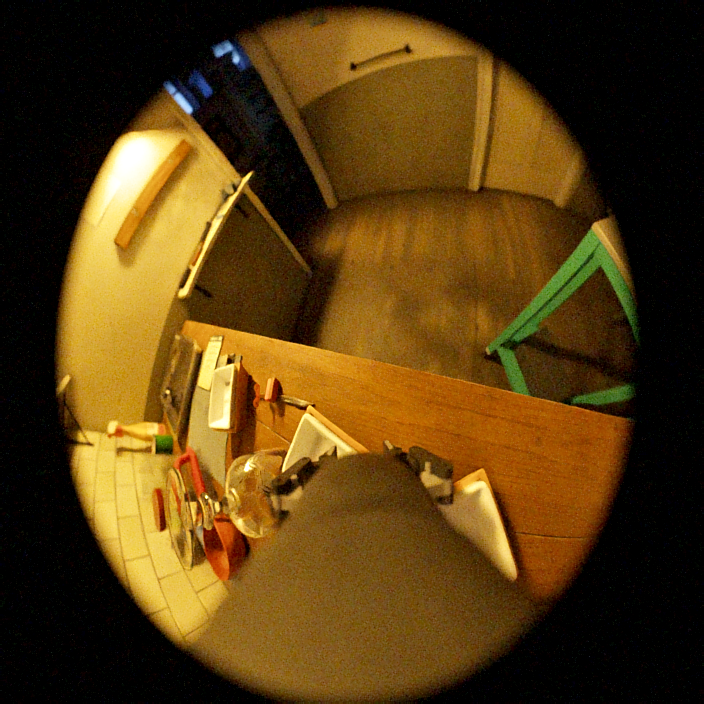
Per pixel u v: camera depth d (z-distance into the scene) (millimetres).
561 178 578
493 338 888
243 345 381
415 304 1153
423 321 1104
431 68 485
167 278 576
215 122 1281
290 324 1494
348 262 1493
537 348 535
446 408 190
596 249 140
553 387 471
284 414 283
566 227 706
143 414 527
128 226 342
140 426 449
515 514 123
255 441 297
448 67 436
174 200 499
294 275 1431
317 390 267
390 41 400
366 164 1324
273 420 290
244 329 1073
